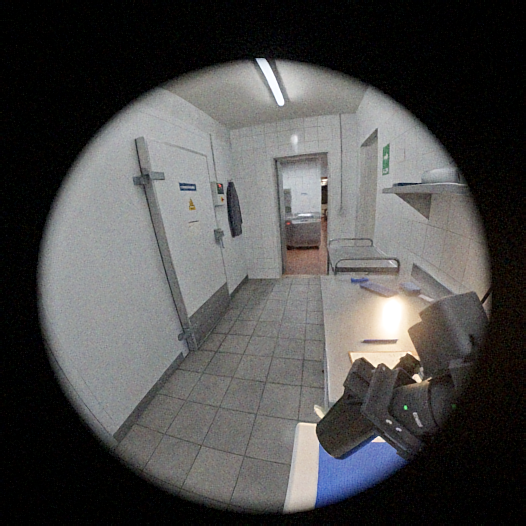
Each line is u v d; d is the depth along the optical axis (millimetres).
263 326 2401
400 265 1318
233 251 3240
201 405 1478
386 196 1688
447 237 860
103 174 1107
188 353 2063
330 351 700
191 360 1961
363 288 1137
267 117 2606
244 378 1702
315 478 362
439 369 151
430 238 1021
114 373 1221
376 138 2070
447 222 850
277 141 2903
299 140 2832
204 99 1889
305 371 1711
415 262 1211
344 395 248
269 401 1472
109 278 1210
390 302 962
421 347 174
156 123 1493
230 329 2407
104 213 1150
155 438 1228
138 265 1446
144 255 1501
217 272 2501
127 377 1322
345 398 251
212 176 2514
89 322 1072
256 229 3553
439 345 152
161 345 1683
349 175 2878
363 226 2896
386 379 217
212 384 1666
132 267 1392
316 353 1900
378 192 1904
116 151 1172
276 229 3472
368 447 403
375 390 210
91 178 1029
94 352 1092
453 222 800
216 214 2656
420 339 175
